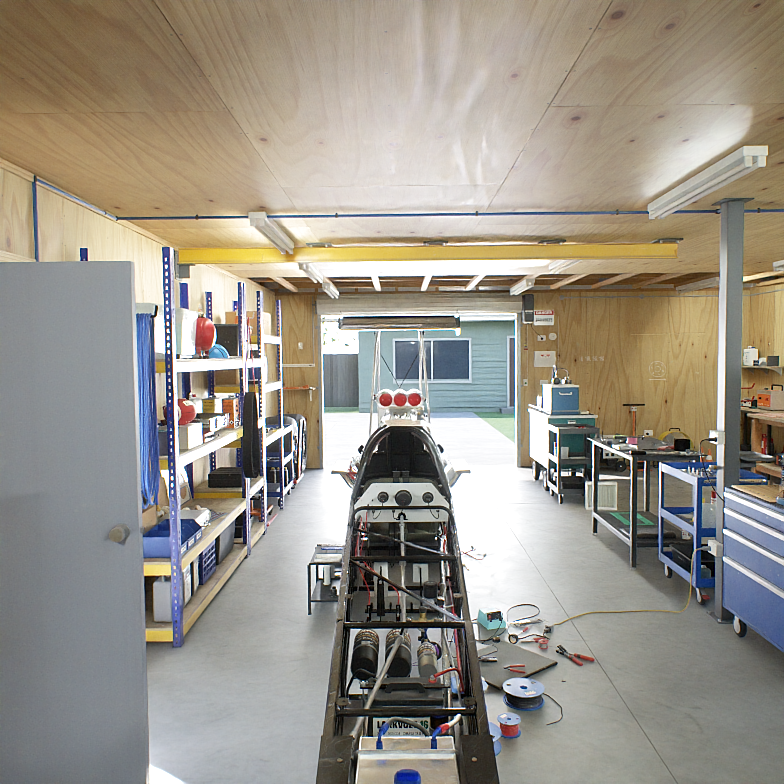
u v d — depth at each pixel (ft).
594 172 11.897
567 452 27.629
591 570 18.084
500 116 9.067
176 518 13.387
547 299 34.567
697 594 15.558
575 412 28.297
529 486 29.784
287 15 6.338
